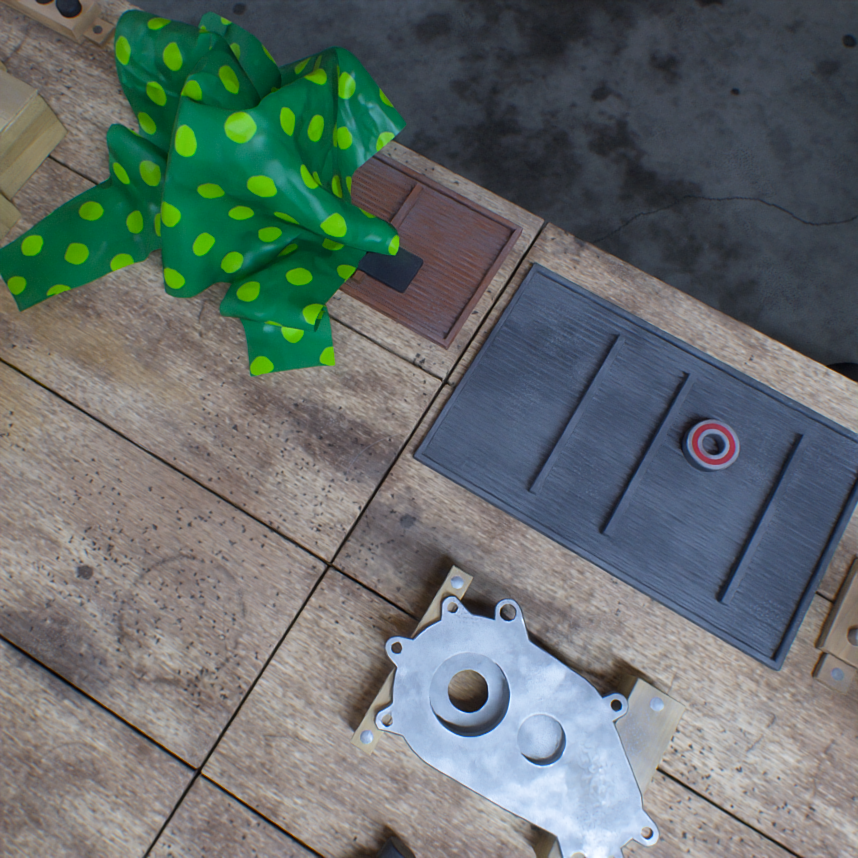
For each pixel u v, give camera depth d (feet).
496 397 1.572
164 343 1.618
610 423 1.559
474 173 5.004
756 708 1.420
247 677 1.440
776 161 5.015
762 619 1.455
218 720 1.420
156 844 1.366
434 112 5.128
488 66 5.222
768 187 4.964
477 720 1.350
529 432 1.554
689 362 1.592
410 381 1.592
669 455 1.541
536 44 5.268
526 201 4.947
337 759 1.401
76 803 1.384
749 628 1.451
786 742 1.404
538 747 1.319
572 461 1.536
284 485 1.536
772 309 4.739
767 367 1.596
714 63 5.218
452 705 1.357
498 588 1.480
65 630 1.464
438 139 5.073
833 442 1.543
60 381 1.597
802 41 5.262
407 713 1.310
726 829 1.367
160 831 1.396
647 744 1.311
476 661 1.376
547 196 4.956
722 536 1.497
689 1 5.355
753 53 5.238
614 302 1.637
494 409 1.565
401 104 5.146
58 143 1.745
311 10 5.353
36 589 1.485
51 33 1.828
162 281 1.656
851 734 1.407
